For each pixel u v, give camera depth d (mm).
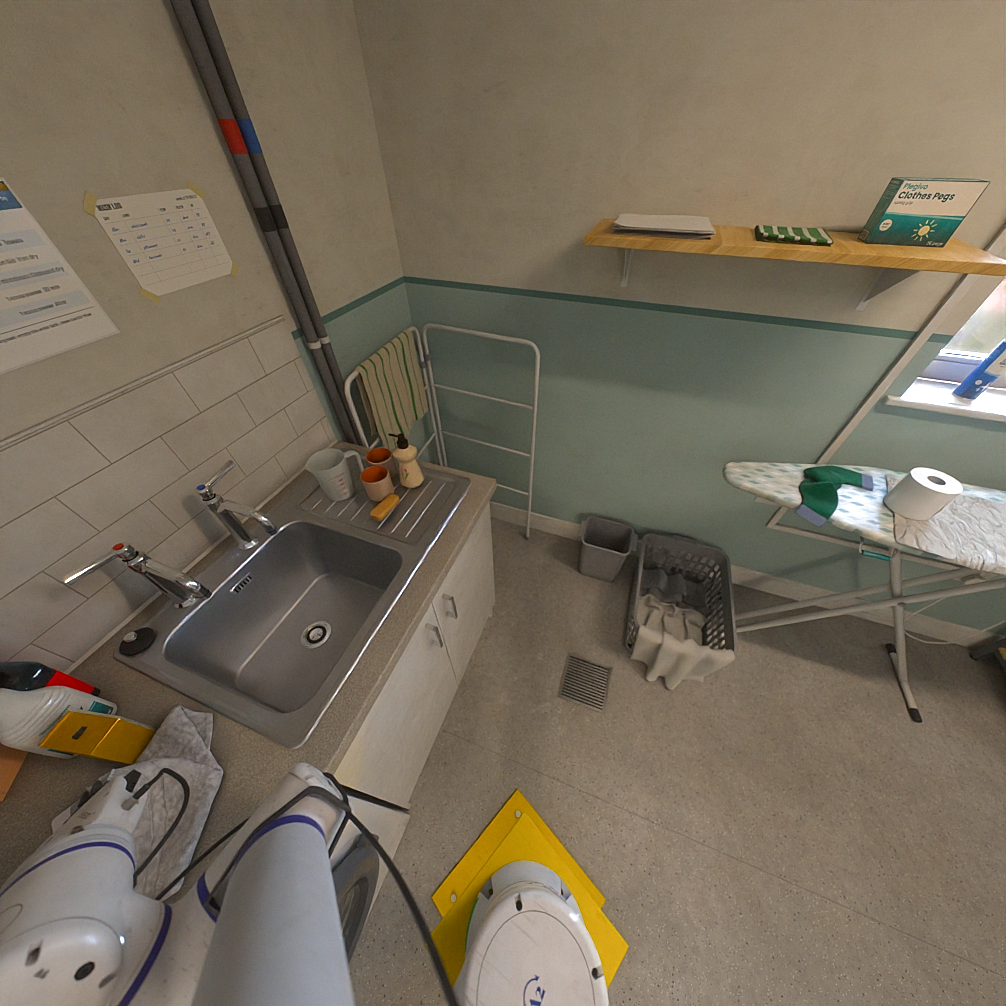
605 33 844
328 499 1078
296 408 1087
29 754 637
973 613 1559
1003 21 677
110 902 322
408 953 1056
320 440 1206
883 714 1482
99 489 710
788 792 1309
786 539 1628
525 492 2005
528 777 1341
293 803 399
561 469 1801
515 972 394
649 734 1435
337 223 1072
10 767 611
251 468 999
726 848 1208
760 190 929
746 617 1658
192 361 803
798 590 1791
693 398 1344
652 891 1140
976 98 740
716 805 1284
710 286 1099
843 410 1203
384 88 1045
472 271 1305
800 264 998
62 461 652
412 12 925
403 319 1470
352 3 950
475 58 942
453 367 1610
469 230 1219
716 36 795
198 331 808
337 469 994
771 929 1086
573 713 1487
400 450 1016
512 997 383
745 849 1206
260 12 769
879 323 1025
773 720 1468
